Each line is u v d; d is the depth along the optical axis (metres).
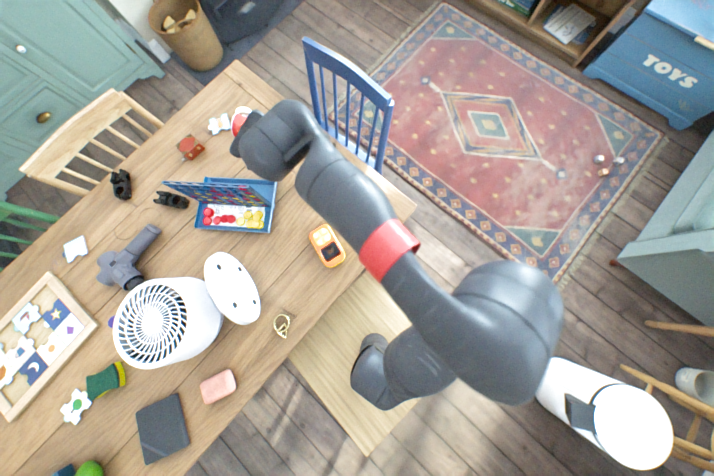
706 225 1.127
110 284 0.840
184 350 0.638
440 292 0.224
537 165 1.662
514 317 0.210
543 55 1.847
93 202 0.951
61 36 1.479
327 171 0.286
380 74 1.880
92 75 1.685
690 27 1.329
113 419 0.785
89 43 1.581
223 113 1.006
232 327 0.827
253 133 0.315
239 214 0.908
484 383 0.218
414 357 0.362
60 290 0.872
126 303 0.664
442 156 1.713
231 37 1.964
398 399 0.458
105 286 0.878
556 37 1.773
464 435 1.364
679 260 1.128
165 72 2.000
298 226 0.888
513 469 1.320
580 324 1.451
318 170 0.288
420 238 1.607
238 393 0.782
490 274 0.248
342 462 1.367
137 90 1.976
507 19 1.885
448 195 1.651
